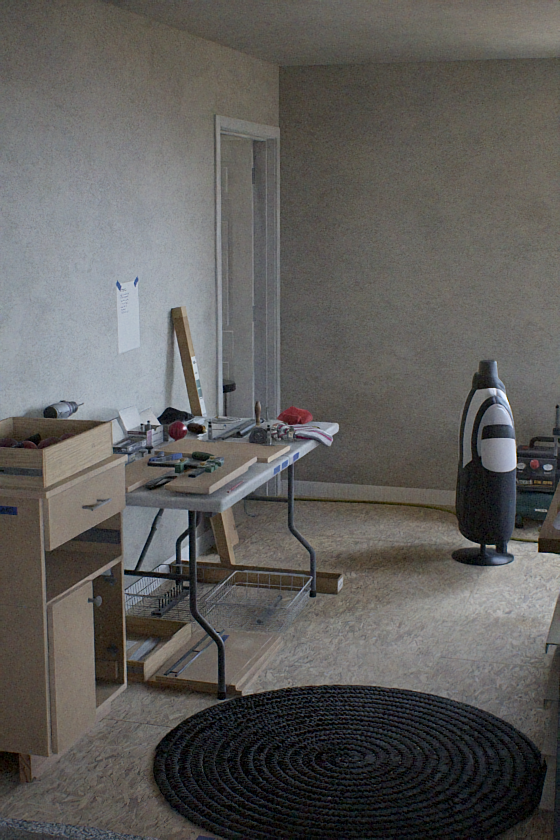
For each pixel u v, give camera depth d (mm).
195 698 4242
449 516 6745
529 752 3786
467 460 5758
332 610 5172
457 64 6611
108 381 4926
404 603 5262
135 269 5129
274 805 3457
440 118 6683
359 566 5807
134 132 5052
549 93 6499
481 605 5232
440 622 5019
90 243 4709
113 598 4046
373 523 6598
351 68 6778
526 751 3796
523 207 6632
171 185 5462
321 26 5373
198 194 5787
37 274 4317
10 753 3810
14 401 4203
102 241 4810
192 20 5195
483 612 5142
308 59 6571
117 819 3397
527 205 6624
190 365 5537
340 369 7070
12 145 4106
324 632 4903
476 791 3538
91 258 4724
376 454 7089
